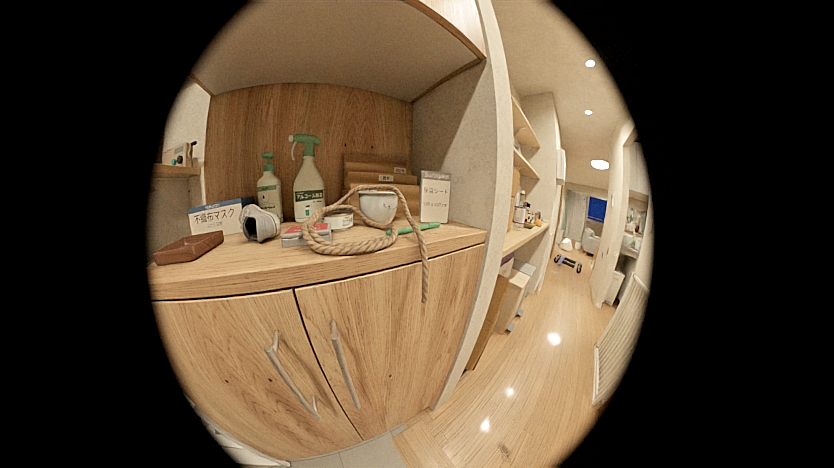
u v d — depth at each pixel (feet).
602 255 3.353
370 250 0.602
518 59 2.333
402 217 1.431
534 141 3.713
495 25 0.649
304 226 0.618
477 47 0.640
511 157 1.063
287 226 1.000
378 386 0.879
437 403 1.792
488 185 1.035
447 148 1.355
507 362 2.594
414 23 0.537
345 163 1.422
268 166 0.912
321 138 1.301
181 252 0.248
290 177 1.240
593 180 8.028
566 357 1.967
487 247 1.105
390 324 0.770
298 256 0.534
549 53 1.444
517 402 1.643
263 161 1.045
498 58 0.747
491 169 0.988
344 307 0.608
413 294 0.802
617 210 2.128
